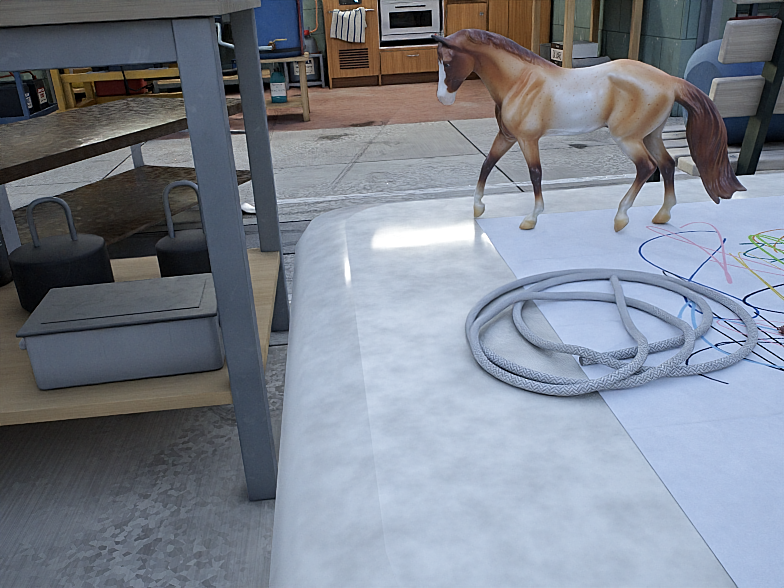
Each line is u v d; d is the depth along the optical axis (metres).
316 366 0.384
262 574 1.042
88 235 1.499
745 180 0.665
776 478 0.272
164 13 0.867
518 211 0.609
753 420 0.308
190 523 1.151
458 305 0.435
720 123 0.496
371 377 0.358
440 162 3.459
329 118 4.848
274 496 1.193
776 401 0.320
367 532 0.258
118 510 1.189
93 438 1.391
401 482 0.281
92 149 1.926
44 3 0.849
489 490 0.274
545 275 0.460
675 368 0.342
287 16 4.525
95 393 1.122
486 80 0.526
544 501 0.266
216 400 1.114
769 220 0.554
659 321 0.400
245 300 1.046
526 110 0.519
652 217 0.575
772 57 1.250
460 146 3.786
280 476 0.330
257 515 1.161
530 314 0.418
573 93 0.507
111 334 1.114
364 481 0.284
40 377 1.124
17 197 3.219
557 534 0.250
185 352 1.146
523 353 0.374
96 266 1.436
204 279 1.256
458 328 0.405
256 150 1.610
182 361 1.152
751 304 0.415
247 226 2.637
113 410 1.102
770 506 0.258
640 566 0.235
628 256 0.497
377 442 0.306
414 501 0.270
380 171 3.346
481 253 0.517
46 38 0.887
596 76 0.503
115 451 1.347
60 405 1.093
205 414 1.452
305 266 0.539
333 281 0.489
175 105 2.557
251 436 1.141
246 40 1.515
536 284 0.445
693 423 0.308
